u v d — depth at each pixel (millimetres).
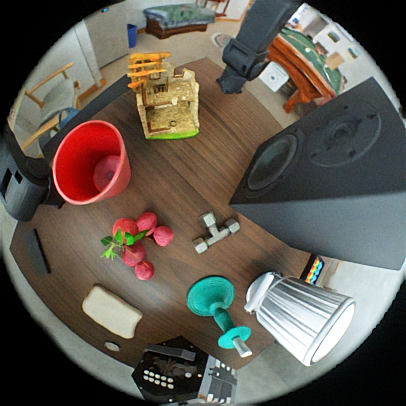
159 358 151
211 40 1399
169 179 242
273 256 289
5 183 50
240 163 283
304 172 119
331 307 94
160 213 233
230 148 280
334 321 74
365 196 51
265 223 235
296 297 151
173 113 245
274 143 220
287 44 669
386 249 57
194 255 242
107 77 966
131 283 205
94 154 182
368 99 54
